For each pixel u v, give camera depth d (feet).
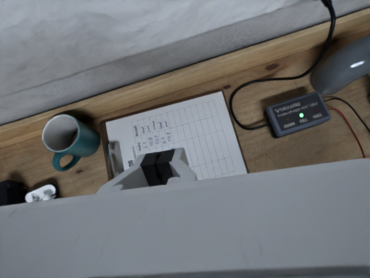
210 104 1.682
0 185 1.540
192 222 0.215
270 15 1.307
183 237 0.202
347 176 0.219
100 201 0.281
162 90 1.643
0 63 0.508
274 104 1.530
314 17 1.473
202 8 0.537
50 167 1.659
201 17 0.565
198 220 0.215
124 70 1.373
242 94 1.702
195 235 0.201
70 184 1.621
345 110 1.627
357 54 1.365
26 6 0.405
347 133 1.587
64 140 1.592
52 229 0.255
